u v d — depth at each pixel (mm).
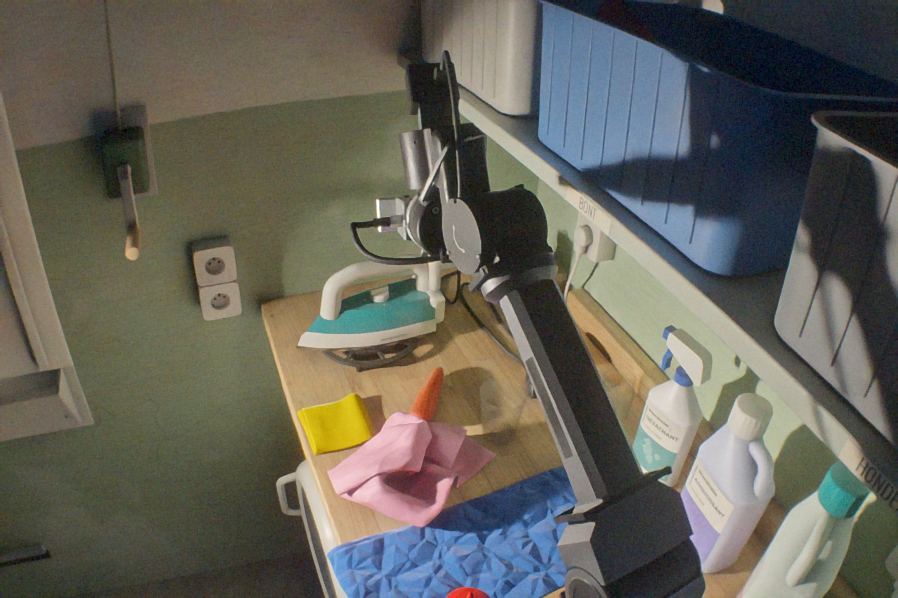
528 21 848
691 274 614
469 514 992
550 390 452
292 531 1871
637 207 693
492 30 903
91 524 1578
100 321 1295
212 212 1274
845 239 441
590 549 414
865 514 788
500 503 1012
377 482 953
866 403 447
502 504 1010
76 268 1212
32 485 1440
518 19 849
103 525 1596
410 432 990
